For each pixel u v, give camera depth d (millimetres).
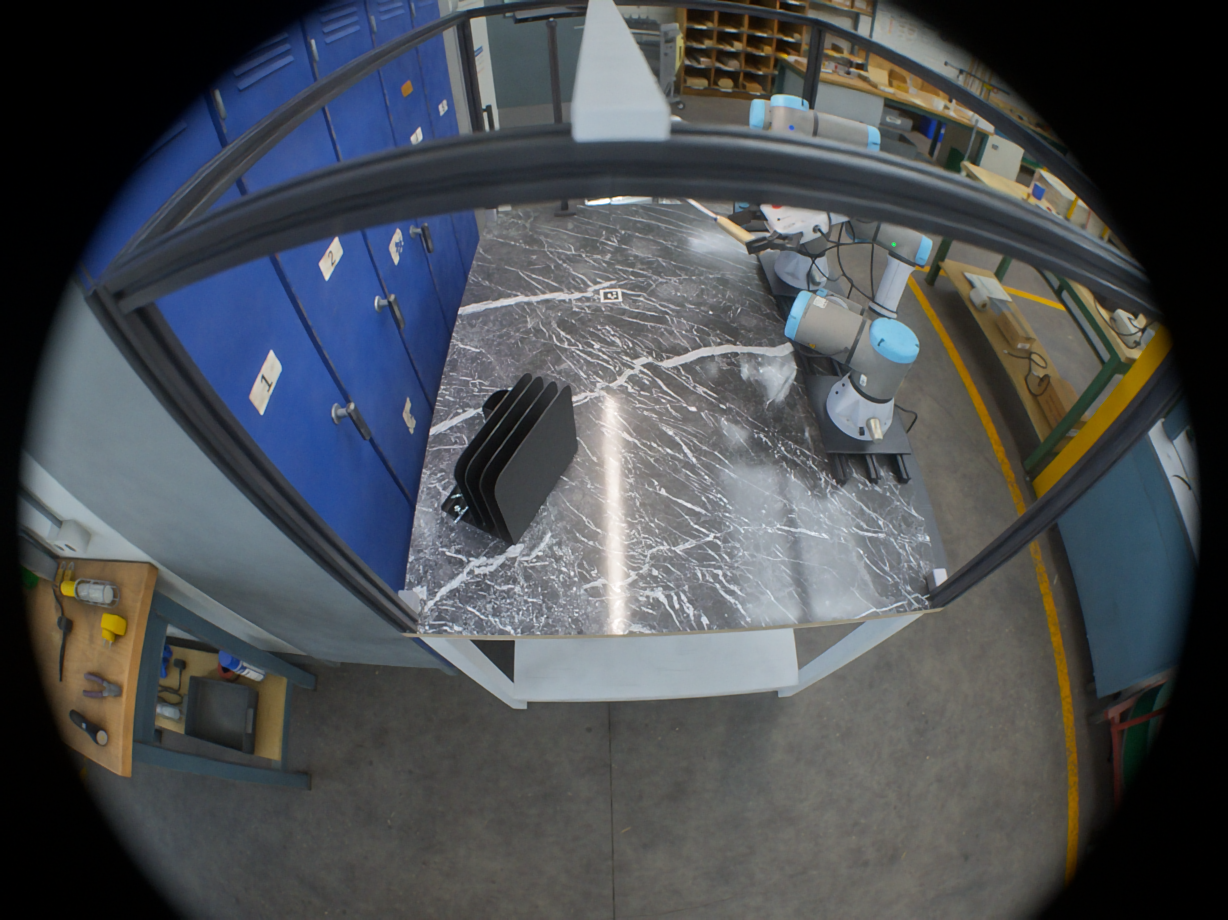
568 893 1270
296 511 448
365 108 734
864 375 784
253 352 572
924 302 2487
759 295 1099
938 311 2456
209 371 482
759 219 844
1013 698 1464
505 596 780
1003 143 2594
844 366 995
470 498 764
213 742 1258
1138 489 1166
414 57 882
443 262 1395
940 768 1382
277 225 185
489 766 1465
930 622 1635
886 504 841
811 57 820
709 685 1354
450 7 945
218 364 498
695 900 1248
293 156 556
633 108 154
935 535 813
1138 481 1163
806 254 1011
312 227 186
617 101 157
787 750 1466
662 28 2975
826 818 1348
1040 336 2440
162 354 241
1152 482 1083
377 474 1023
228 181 264
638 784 1437
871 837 1298
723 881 1275
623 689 1356
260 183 498
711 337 1029
